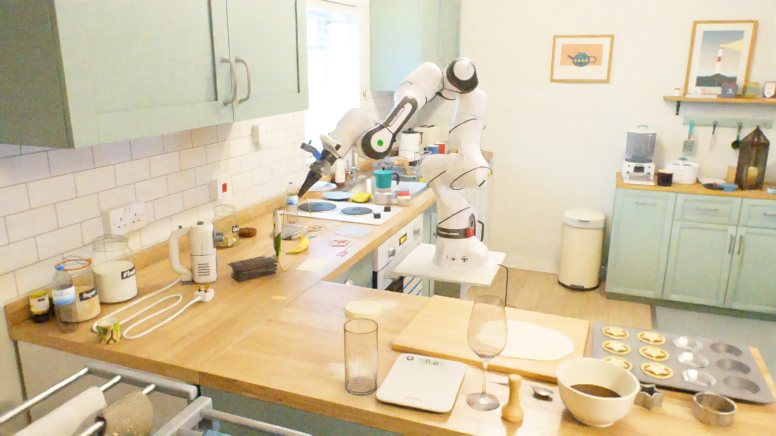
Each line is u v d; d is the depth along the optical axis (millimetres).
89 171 1745
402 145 3827
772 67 3679
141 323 1563
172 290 1784
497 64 4283
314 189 2631
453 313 1596
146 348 1430
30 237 1586
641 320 3689
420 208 2826
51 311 1598
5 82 1328
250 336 1494
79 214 1727
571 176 4289
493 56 4280
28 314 1586
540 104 4243
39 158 1587
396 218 2592
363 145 1879
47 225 1631
